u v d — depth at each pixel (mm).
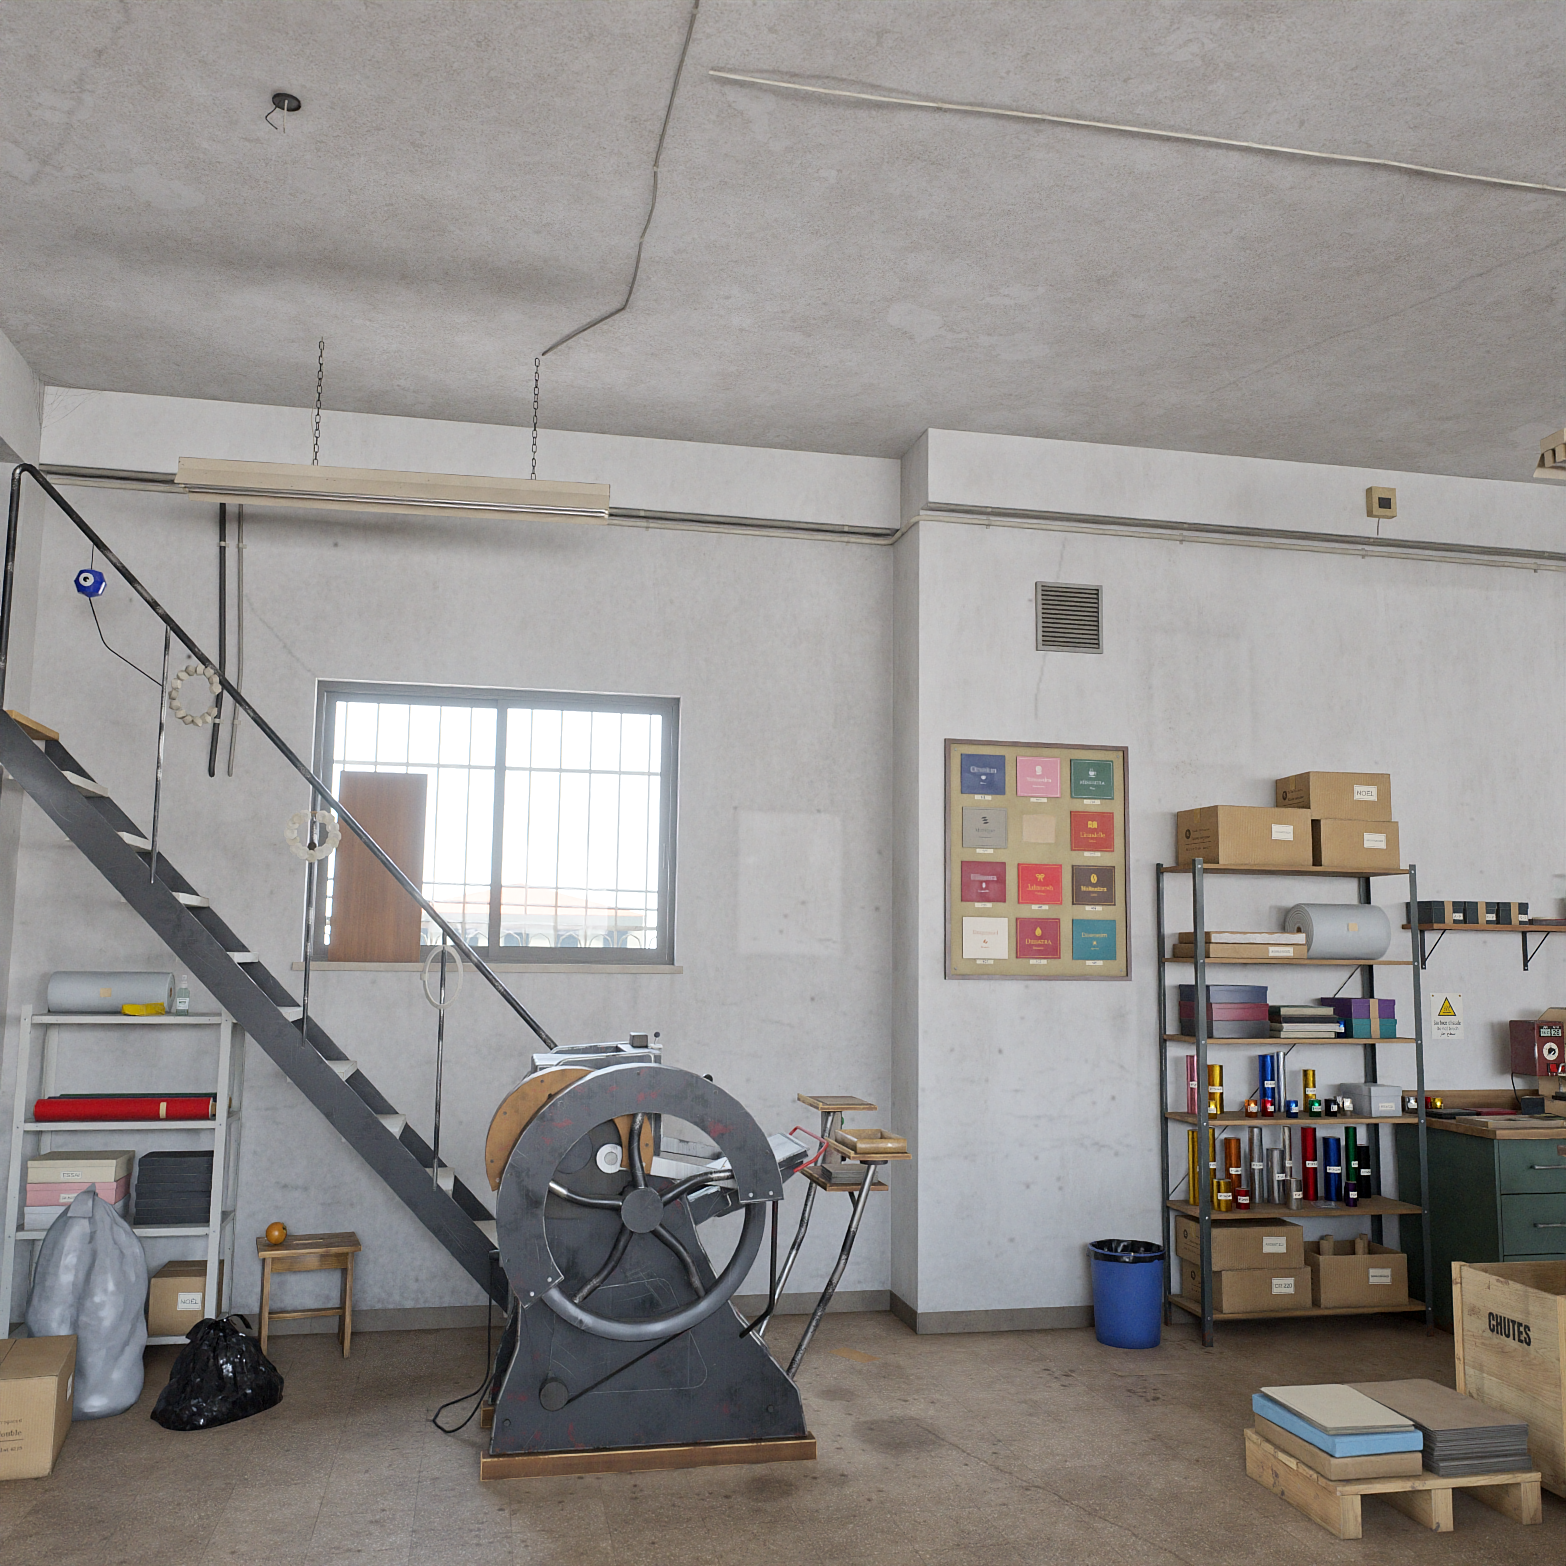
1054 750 6084
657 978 6035
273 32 3474
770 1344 5521
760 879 6175
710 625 6255
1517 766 6565
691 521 6290
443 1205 5167
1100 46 3489
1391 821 6008
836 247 4495
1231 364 5341
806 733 6291
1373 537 6393
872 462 6370
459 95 3721
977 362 5350
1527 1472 3860
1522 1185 5594
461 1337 5568
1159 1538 3715
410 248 4535
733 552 6314
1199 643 6297
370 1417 4601
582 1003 5959
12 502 5120
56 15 3421
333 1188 5675
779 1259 6010
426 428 5971
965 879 5931
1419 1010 5908
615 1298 4204
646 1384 4195
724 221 4344
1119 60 3543
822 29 3438
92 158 4039
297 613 5895
